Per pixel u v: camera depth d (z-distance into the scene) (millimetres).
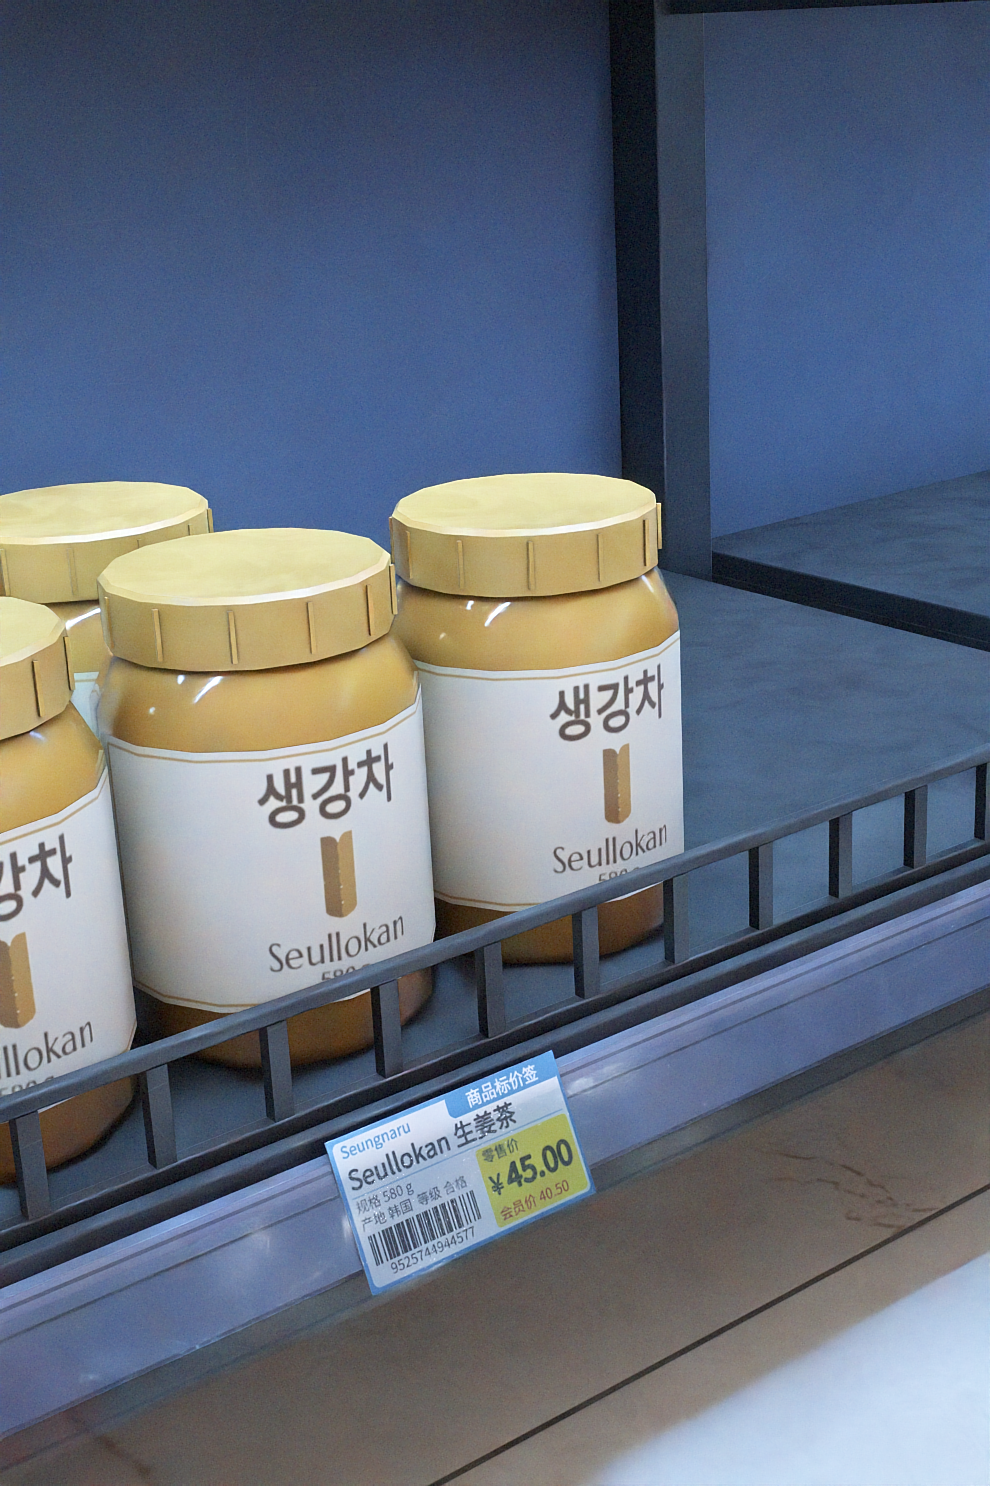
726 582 1032
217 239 857
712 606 940
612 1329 633
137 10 813
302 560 538
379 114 890
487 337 952
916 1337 622
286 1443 589
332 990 508
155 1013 549
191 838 522
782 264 1053
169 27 823
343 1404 605
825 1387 601
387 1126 515
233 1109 525
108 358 839
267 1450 587
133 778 526
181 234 846
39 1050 487
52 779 478
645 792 589
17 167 798
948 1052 788
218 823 519
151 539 585
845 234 1075
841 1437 580
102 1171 499
